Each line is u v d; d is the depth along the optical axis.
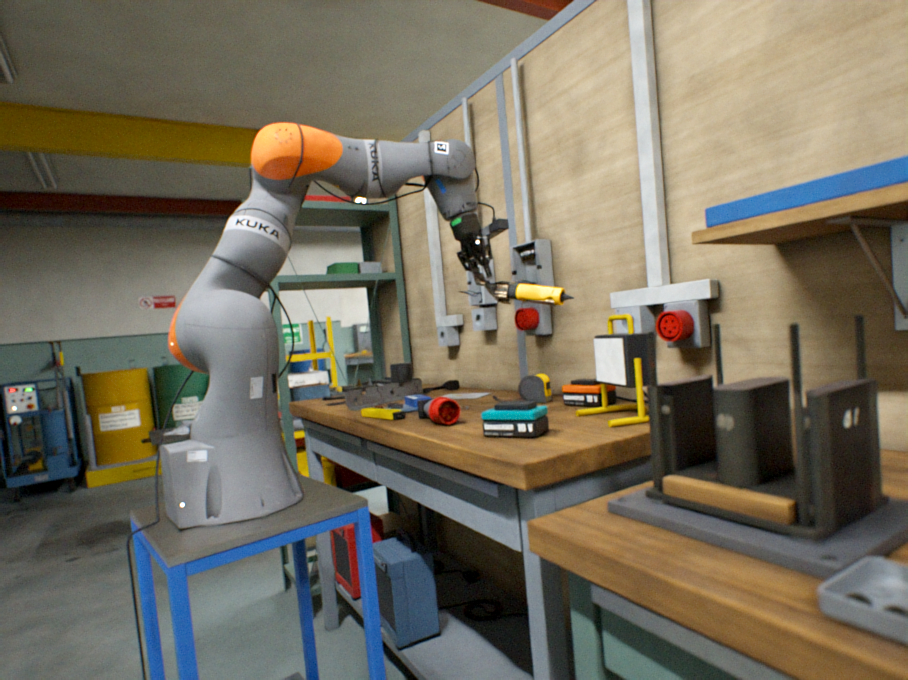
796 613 0.470
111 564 3.052
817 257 1.004
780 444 0.677
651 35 1.240
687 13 1.170
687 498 0.688
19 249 5.390
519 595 1.951
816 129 0.983
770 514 0.598
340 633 2.112
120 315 5.825
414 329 2.437
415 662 1.578
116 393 5.217
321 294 6.939
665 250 1.265
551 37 1.523
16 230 5.378
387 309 2.662
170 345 1.107
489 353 1.951
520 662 1.533
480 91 1.831
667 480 0.711
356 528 1.106
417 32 2.891
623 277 1.396
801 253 1.027
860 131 0.926
